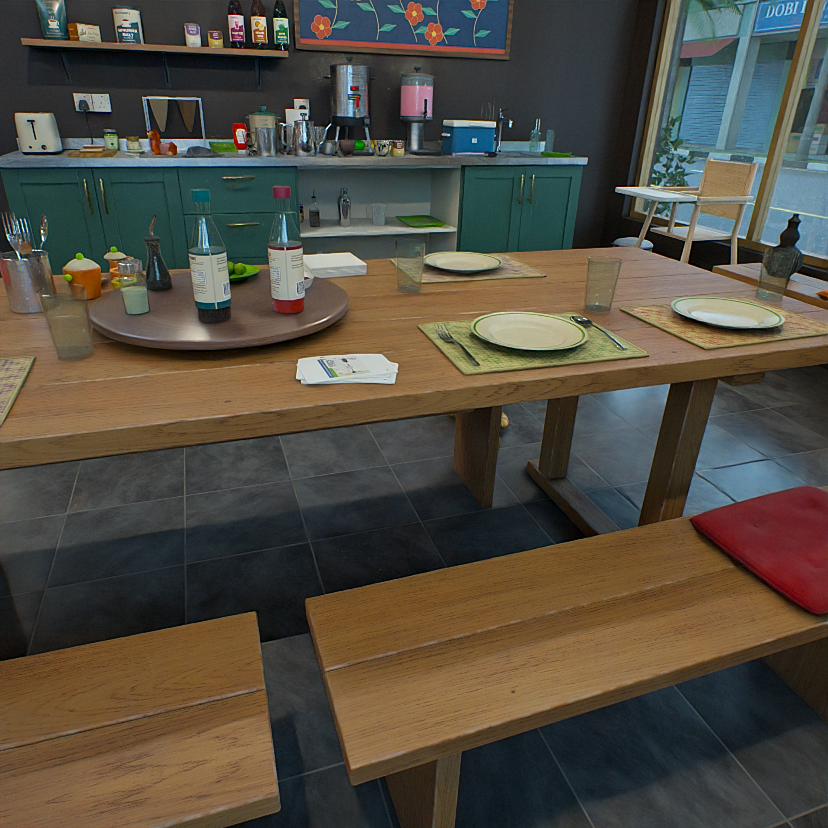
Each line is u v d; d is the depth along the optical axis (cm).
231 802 69.8
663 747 124.5
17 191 300.3
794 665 136.2
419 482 209.8
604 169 450.6
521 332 121.1
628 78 425.0
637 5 407.7
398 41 371.3
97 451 84.3
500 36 388.0
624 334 123.1
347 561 172.8
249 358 107.2
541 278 161.9
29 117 301.5
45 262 125.9
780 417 260.9
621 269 173.0
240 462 218.7
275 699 132.5
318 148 360.9
